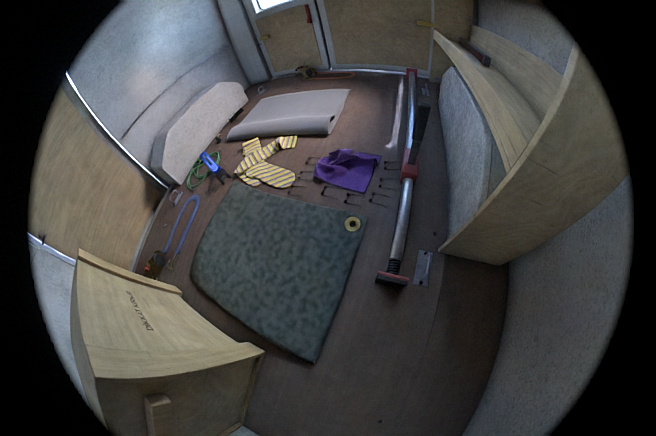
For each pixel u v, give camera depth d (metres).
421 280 0.404
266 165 0.665
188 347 0.234
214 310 0.457
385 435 0.234
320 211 0.533
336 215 0.519
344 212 0.514
